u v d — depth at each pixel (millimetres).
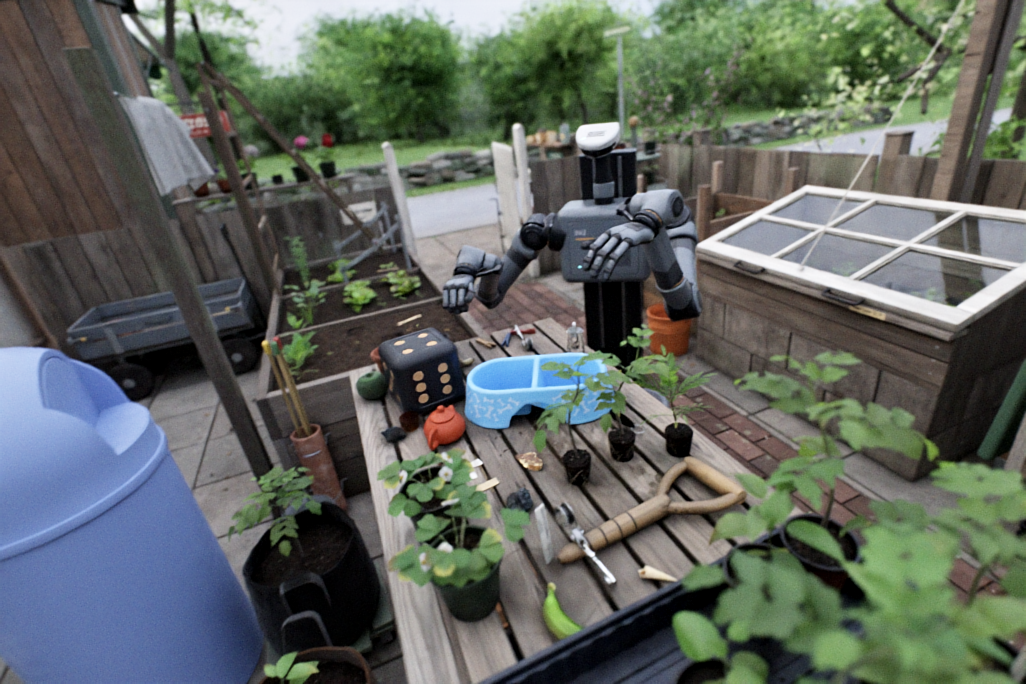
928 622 393
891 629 297
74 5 2832
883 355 1813
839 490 1851
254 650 1484
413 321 2425
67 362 1204
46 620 1052
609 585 695
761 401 2403
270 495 1256
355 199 3613
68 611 1064
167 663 1230
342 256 3595
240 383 3178
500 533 799
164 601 1201
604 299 1845
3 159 2954
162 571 1192
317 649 1103
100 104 1353
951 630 380
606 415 811
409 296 2751
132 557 1129
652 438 973
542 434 775
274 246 3354
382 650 1486
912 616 393
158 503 1187
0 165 2959
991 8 1889
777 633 360
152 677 1212
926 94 4788
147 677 1204
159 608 1193
